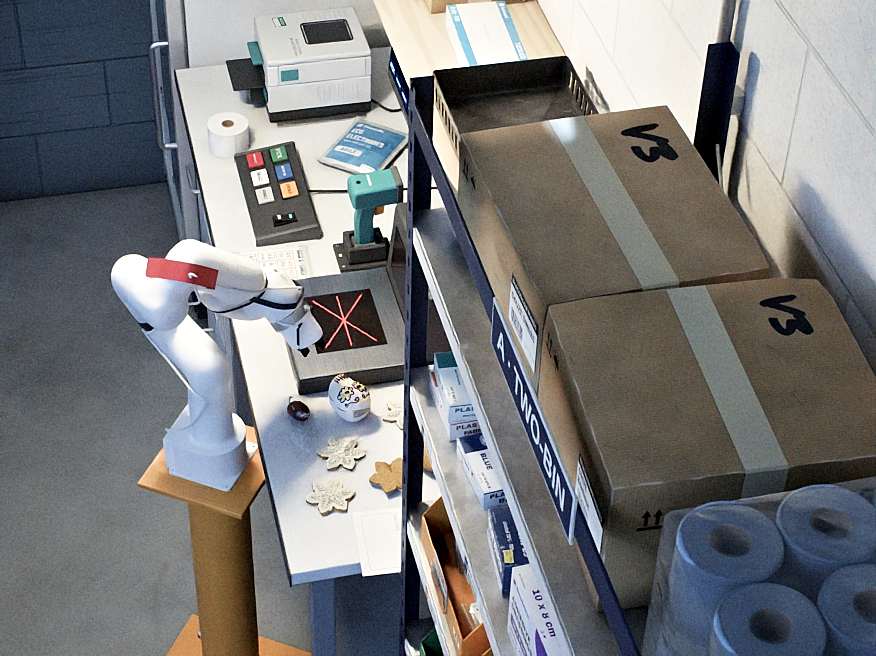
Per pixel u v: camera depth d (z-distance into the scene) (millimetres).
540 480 2066
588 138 2302
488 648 2587
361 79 3970
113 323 4813
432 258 2373
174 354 3147
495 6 3278
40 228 5118
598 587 1723
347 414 3232
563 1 3223
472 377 2197
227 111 4022
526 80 3137
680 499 1817
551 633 2117
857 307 2167
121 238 5095
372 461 3194
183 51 4193
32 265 4990
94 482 4362
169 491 3243
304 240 3671
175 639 4001
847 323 2202
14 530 4234
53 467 4396
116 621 4035
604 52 3025
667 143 2301
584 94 3052
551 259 2111
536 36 3293
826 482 1845
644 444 1835
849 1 2074
